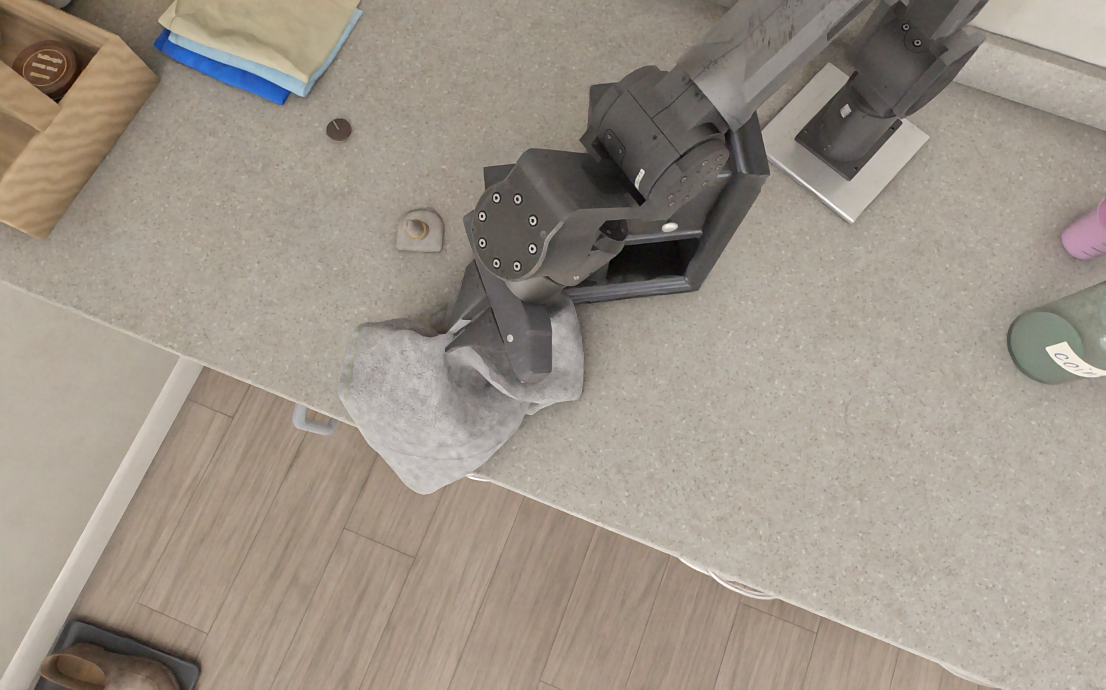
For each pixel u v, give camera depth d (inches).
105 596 56.02
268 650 55.05
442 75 27.65
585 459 23.69
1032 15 24.39
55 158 24.60
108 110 25.79
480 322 18.99
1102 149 26.98
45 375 44.84
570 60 27.88
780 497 23.40
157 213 25.99
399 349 20.42
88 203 26.08
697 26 28.35
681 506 23.30
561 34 28.20
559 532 57.58
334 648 55.12
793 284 25.42
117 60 25.23
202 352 24.59
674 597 56.31
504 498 58.28
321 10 27.72
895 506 23.35
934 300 25.30
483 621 55.72
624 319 25.02
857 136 24.42
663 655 55.15
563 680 54.62
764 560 22.86
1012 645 22.23
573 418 24.06
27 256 25.50
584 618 55.84
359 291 25.23
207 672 54.59
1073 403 24.33
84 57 27.39
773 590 22.62
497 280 18.09
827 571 22.79
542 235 13.23
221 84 27.47
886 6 19.98
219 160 26.59
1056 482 23.60
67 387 47.07
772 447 23.85
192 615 55.69
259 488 58.35
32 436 45.69
